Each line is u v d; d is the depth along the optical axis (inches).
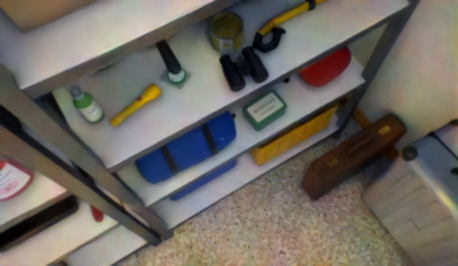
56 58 24.52
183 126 38.98
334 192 73.85
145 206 51.81
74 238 50.49
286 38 42.95
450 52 51.53
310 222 71.71
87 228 50.93
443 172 50.12
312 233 70.91
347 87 58.22
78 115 39.82
